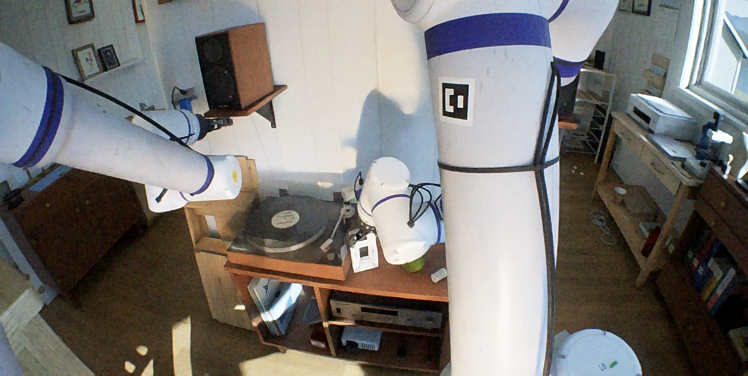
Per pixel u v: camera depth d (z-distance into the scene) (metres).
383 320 1.132
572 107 0.757
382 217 0.726
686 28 1.548
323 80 1.120
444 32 0.250
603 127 2.685
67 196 1.482
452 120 0.269
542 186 0.250
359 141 1.223
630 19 2.305
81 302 1.599
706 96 1.518
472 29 0.234
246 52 0.891
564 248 1.963
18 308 0.460
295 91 1.158
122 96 2.191
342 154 1.264
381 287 1.003
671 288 1.348
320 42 1.049
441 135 0.290
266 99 1.013
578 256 1.890
